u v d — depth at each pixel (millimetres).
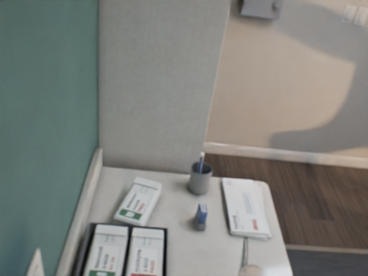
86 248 992
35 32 560
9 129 501
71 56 797
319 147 2971
